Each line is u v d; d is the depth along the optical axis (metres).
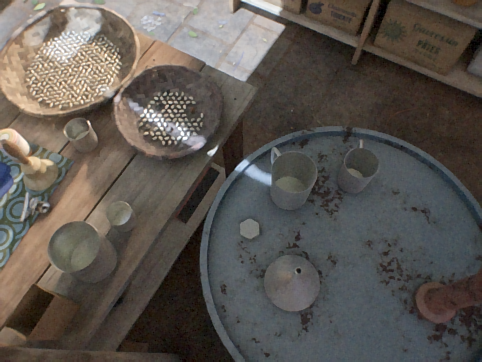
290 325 0.730
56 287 0.847
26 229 0.897
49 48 1.106
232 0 2.106
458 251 0.775
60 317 0.766
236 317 0.738
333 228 0.800
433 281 0.754
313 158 0.863
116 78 1.057
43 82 1.063
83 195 0.930
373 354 0.707
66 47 1.099
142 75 1.008
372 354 0.707
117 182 0.941
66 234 0.815
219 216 0.817
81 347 0.805
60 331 0.796
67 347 0.799
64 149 0.980
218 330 0.715
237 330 0.729
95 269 0.788
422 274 0.759
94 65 1.072
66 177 0.950
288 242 0.791
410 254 0.775
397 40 1.809
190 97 1.017
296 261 0.742
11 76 1.054
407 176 0.841
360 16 1.827
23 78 1.066
